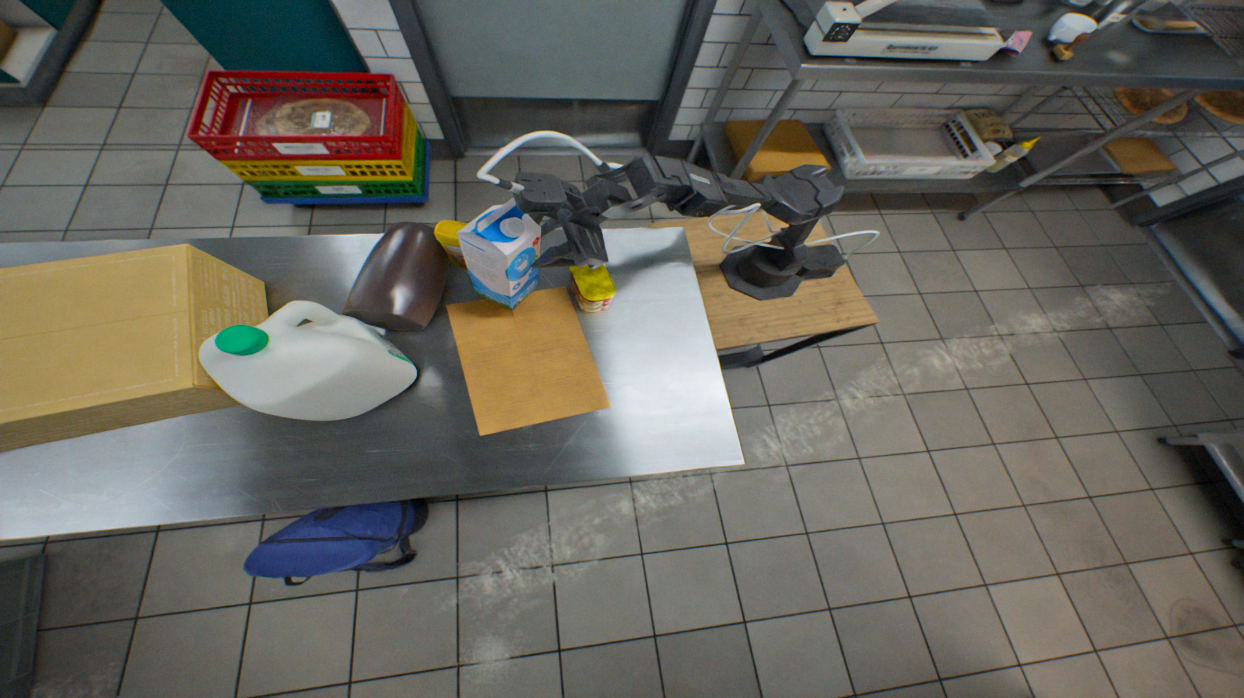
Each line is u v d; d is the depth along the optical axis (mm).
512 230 455
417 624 1224
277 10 1306
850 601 1360
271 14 1317
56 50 1902
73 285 502
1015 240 2076
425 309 604
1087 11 1300
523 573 1301
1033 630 1379
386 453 593
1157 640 1405
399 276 578
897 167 1664
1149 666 1369
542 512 1375
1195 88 1253
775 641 1295
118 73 1943
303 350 432
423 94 1576
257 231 1685
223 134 1405
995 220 2118
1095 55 1202
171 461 563
